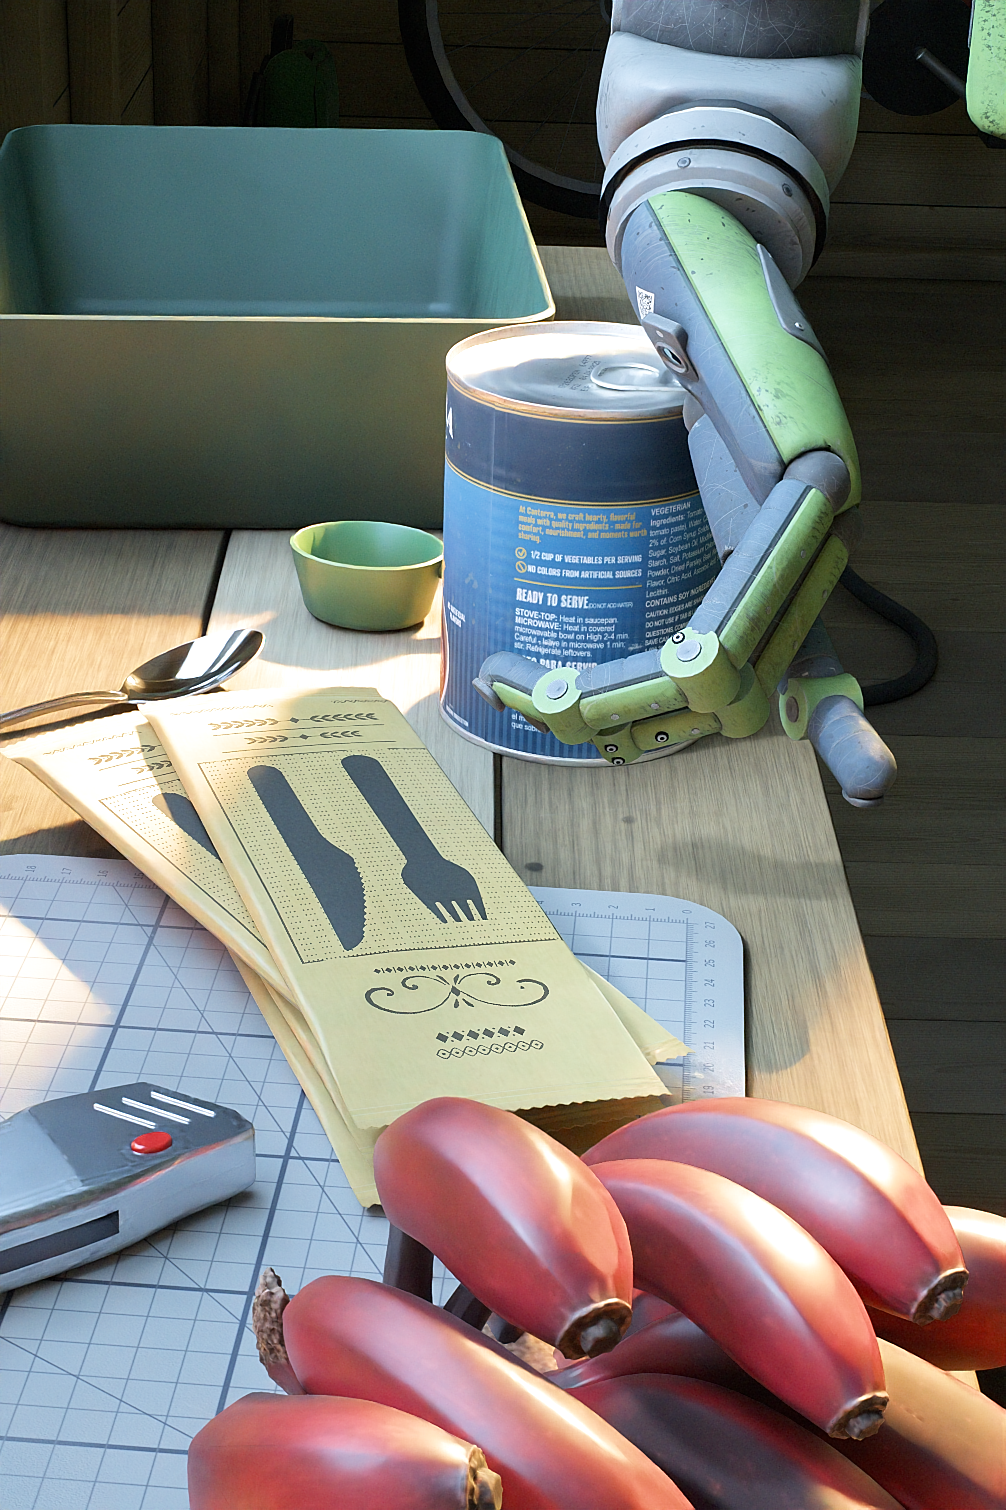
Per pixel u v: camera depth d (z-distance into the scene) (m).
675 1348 0.482
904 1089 2.155
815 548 0.670
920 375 3.925
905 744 2.755
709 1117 0.486
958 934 2.392
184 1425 0.508
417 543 0.884
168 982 0.658
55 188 1.167
